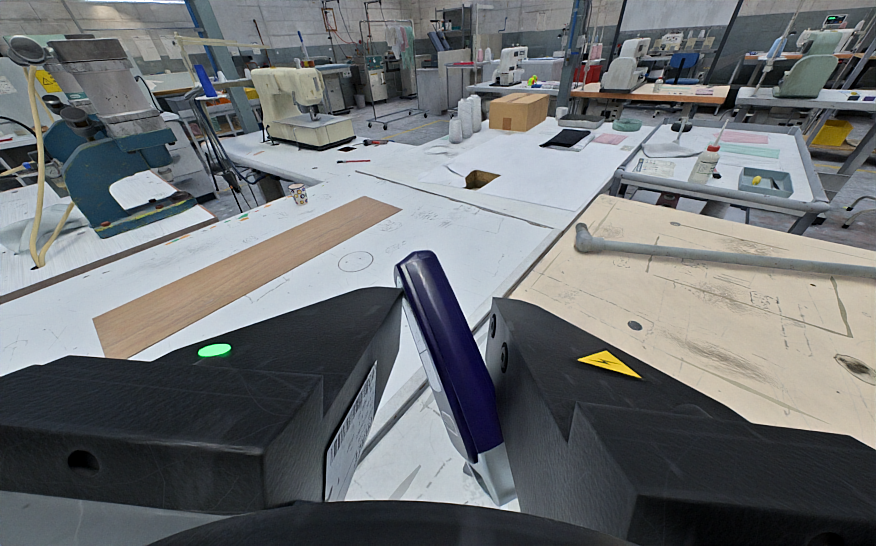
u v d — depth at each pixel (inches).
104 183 33.44
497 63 174.33
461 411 3.31
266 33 213.25
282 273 26.20
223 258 28.81
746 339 17.81
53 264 30.73
